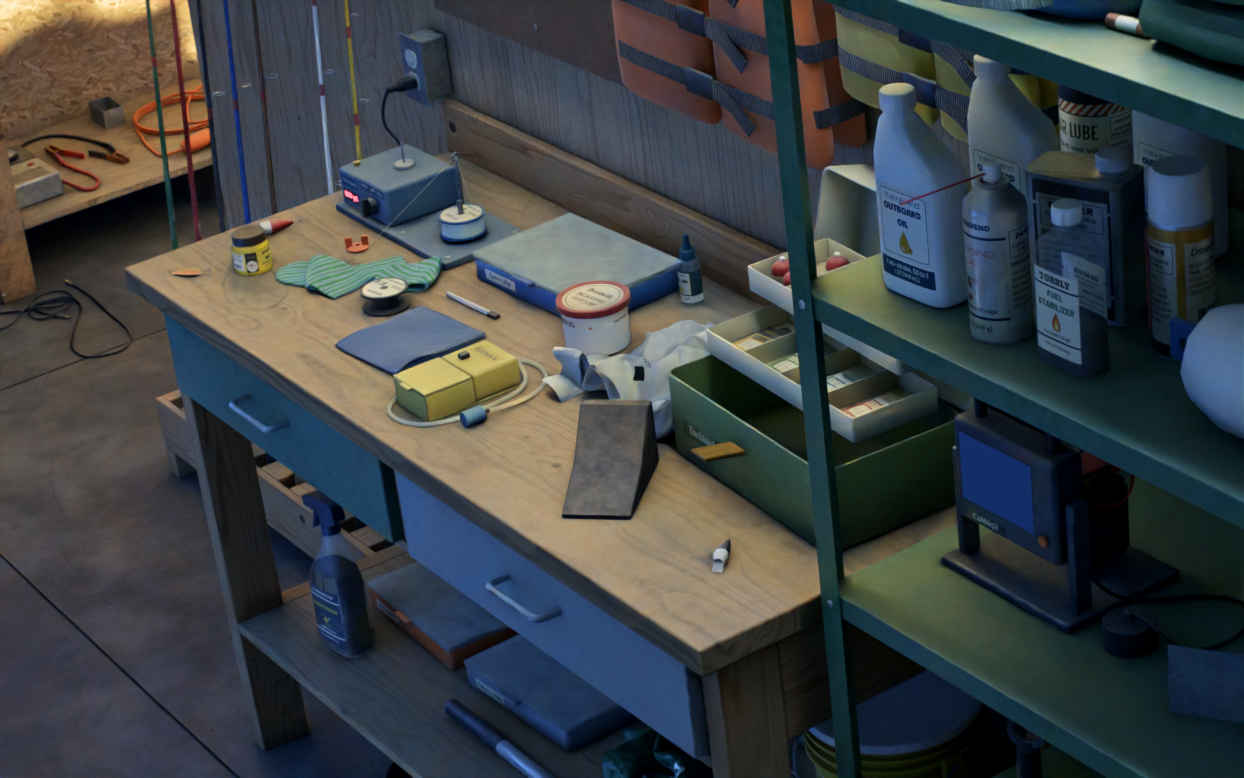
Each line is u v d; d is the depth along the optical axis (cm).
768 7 293.8
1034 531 310.7
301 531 523.4
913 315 299.1
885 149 296.9
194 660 506.9
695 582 337.2
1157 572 317.4
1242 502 257.1
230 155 554.5
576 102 432.8
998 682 303.4
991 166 284.7
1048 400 278.8
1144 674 301.4
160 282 434.5
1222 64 251.1
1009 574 320.7
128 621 521.8
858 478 336.8
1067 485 305.9
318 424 401.5
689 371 364.0
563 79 433.7
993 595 319.4
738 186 402.3
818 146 364.0
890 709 379.5
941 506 345.2
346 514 514.3
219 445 453.6
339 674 448.6
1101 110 308.4
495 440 375.4
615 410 360.2
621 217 428.3
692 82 379.1
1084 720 295.1
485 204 447.5
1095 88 254.7
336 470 401.8
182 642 513.0
